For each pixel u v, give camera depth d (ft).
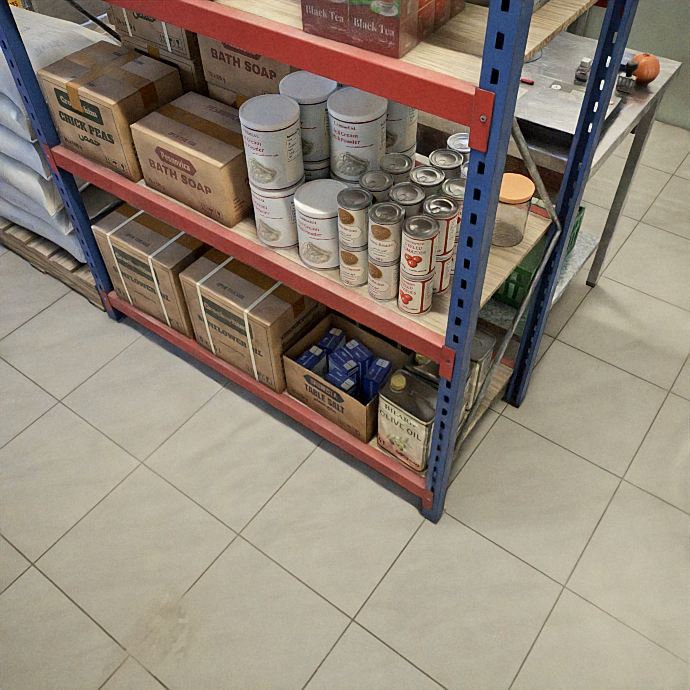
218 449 6.926
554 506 6.415
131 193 5.964
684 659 5.488
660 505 6.396
